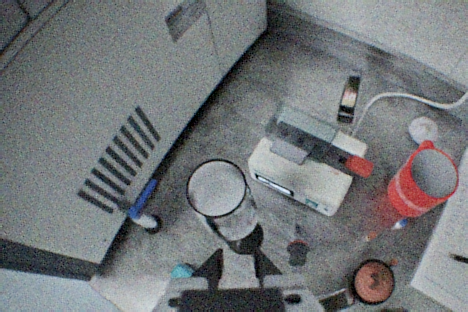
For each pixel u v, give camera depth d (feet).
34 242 0.887
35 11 0.506
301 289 0.417
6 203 0.705
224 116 1.680
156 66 1.106
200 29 1.222
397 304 1.439
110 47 0.828
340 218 1.545
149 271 1.446
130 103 1.085
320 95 1.735
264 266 0.553
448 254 1.464
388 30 1.491
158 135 1.385
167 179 1.574
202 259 1.472
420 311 1.431
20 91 0.597
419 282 1.424
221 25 1.349
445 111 1.748
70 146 0.889
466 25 1.192
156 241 1.486
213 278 0.543
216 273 0.607
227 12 1.322
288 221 1.533
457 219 1.514
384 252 1.506
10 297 4.040
